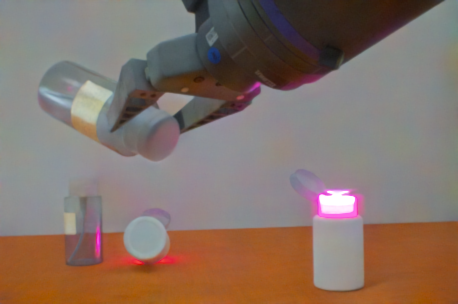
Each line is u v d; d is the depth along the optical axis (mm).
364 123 1255
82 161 1202
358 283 671
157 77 389
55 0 1193
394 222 1263
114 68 1206
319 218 681
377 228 1185
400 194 1263
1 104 1186
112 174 1207
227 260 873
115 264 860
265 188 1237
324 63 310
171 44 390
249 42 329
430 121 1268
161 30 1214
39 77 1192
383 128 1258
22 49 1189
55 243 1076
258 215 1236
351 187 1253
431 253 894
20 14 1188
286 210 1241
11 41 1186
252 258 884
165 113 481
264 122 1235
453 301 615
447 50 1270
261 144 1235
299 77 344
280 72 339
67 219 855
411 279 721
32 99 1191
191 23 1219
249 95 437
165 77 384
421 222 1265
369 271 773
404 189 1264
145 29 1211
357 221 670
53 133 1196
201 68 384
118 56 1206
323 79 1245
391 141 1260
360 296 644
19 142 1190
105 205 1207
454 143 1273
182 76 384
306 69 336
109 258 910
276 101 1237
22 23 1188
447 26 1269
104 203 1207
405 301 619
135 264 857
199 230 1212
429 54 1266
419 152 1266
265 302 627
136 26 1209
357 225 670
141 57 1210
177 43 390
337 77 1248
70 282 745
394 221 1263
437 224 1227
